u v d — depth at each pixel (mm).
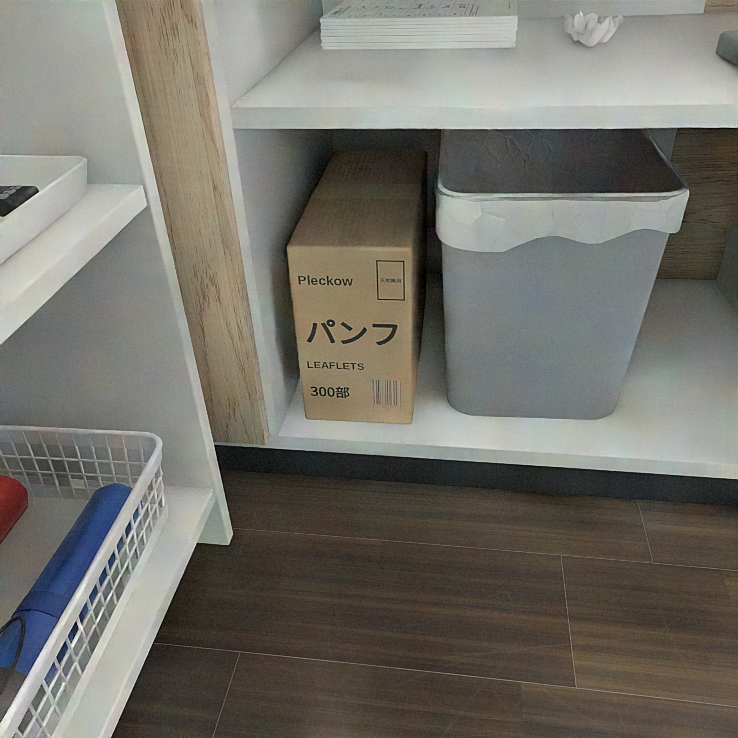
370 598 718
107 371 659
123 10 530
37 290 417
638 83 588
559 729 602
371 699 630
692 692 626
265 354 720
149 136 583
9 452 743
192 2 520
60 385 678
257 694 638
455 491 839
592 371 738
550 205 624
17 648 521
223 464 878
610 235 635
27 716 534
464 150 858
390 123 568
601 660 653
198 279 657
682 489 798
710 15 834
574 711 615
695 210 985
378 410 781
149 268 587
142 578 639
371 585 732
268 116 578
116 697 546
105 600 576
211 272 651
